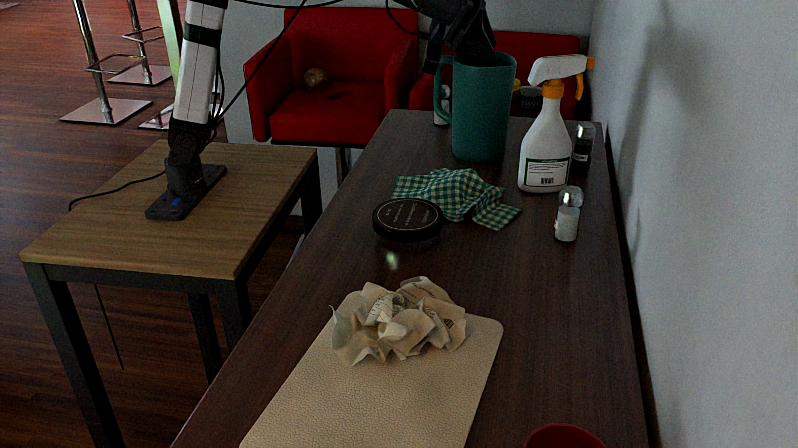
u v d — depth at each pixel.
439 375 0.677
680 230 0.616
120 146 3.466
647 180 0.811
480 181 1.024
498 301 0.793
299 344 0.729
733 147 0.482
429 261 0.872
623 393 0.657
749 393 0.401
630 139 0.983
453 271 0.851
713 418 0.464
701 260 0.535
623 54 1.167
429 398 0.649
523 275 0.840
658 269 0.695
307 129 1.878
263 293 2.292
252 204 1.091
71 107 4.014
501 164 1.137
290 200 1.156
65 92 4.270
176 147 1.043
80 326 1.075
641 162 0.867
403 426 0.618
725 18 0.538
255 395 0.661
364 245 0.910
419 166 1.135
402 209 0.923
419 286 0.758
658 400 0.635
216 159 1.253
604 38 1.546
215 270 0.921
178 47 3.568
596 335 0.735
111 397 1.863
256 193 1.126
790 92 0.385
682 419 0.543
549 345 0.721
